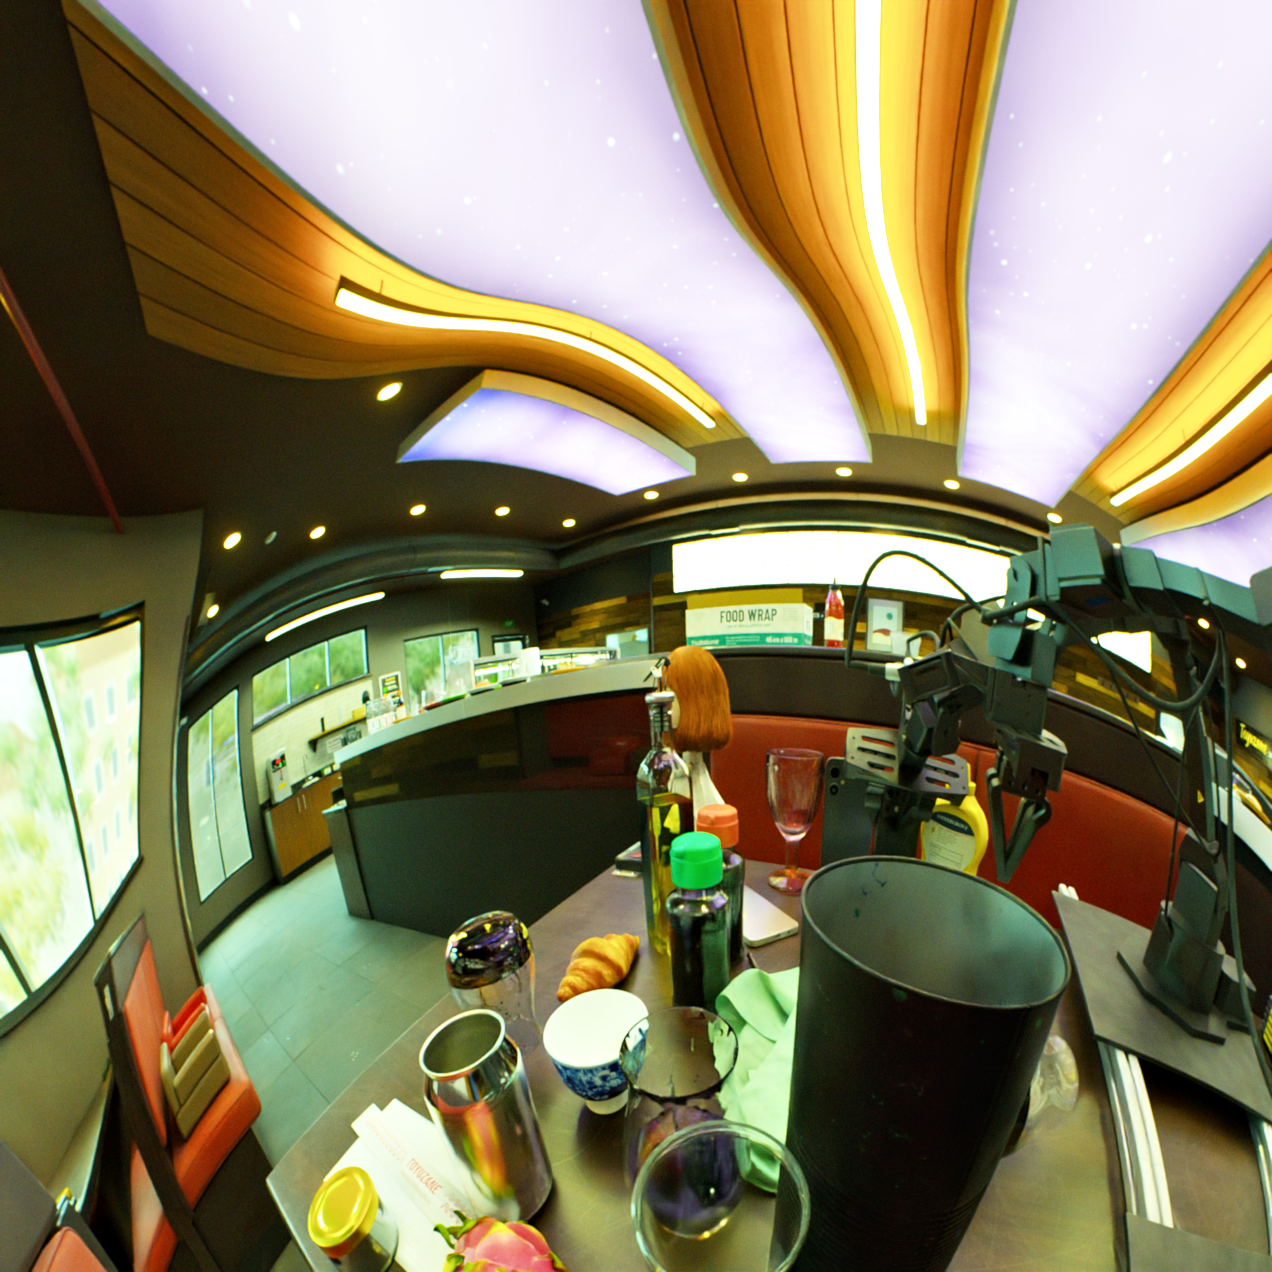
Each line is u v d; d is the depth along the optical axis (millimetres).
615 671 1310
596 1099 342
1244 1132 274
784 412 1826
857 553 4369
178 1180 494
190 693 1295
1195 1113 317
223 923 3343
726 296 575
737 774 1187
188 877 2530
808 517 3941
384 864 2357
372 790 2108
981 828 517
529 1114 273
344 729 4614
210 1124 666
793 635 1407
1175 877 769
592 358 1201
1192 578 65
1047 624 250
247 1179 801
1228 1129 287
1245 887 507
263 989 2113
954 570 3991
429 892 2261
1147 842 784
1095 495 1389
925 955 207
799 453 2446
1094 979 438
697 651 569
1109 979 439
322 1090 1458
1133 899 861
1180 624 190
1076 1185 290
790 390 1532
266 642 2669
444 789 1867
